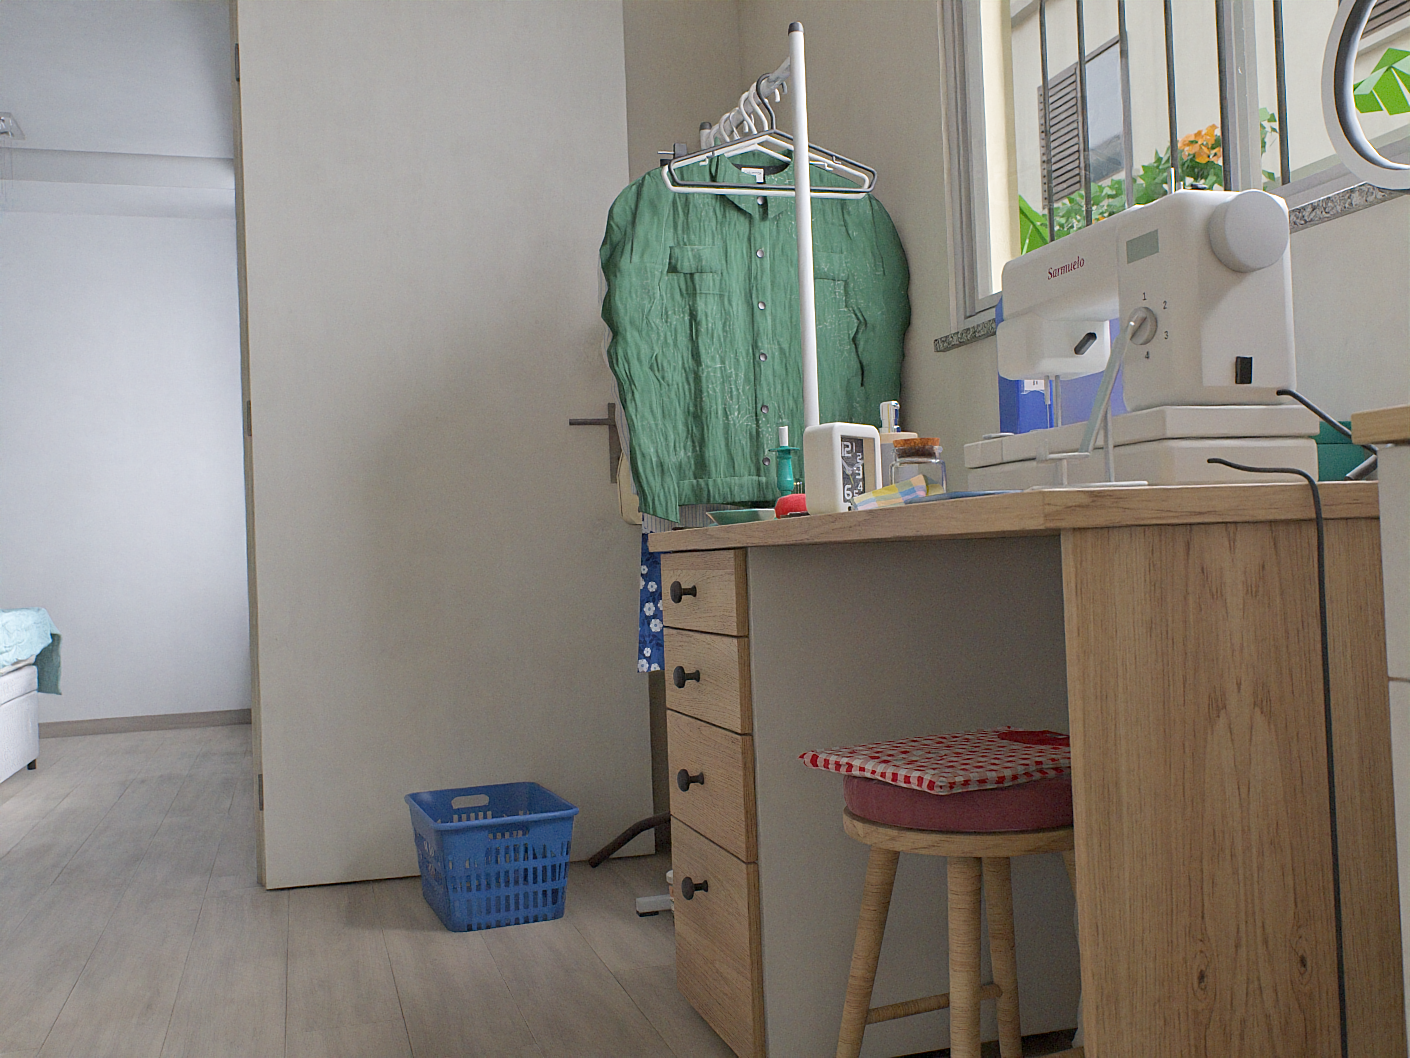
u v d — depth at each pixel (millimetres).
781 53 3232
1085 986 1049
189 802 4305
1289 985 1091
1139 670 1059
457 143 3188
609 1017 2121
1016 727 1900
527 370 3209
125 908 2952
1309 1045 1095
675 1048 1976
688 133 3471
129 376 6396
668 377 2452
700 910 1999
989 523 1101
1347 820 1113
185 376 6469
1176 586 1071
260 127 3087
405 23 3168
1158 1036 1053
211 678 6460
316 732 3075
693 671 1995
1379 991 1117
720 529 1797
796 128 2295
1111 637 1052
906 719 1851
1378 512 1114
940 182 2471
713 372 2462
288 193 3096
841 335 2553
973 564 1888
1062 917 1912
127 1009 2259
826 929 1806
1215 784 1076
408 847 3114
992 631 1894
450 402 3166
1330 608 1115
